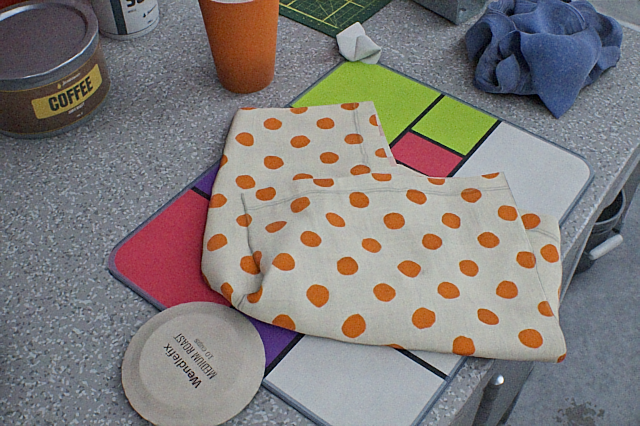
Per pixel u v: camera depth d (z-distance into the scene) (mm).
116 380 499
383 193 592
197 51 755
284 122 668
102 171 638
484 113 682
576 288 1654
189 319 515
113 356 512
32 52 645
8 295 548
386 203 586
